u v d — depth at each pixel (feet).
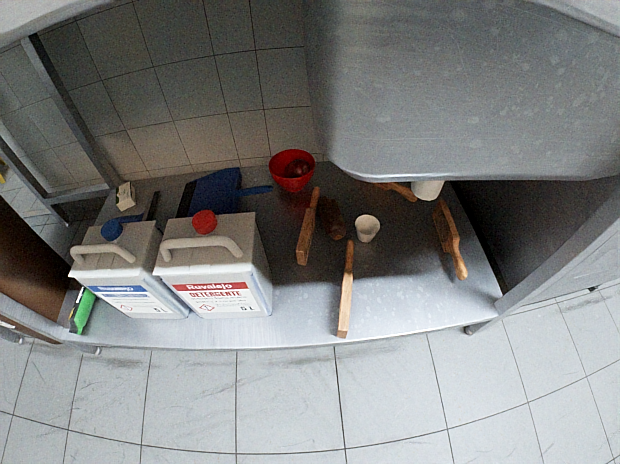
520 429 1.953
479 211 2.842
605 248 1.471
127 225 1.652
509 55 0.551
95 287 1.526
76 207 3.498
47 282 2.014
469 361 2.424
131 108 2.480
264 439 2.032
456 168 0.876
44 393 1.999
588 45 0.494
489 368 2.362
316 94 0.801
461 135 0.764
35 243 1.942
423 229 2.625
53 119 2.315
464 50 0.550
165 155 3.059
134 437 1.915
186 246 1.384
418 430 2.063
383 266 2.378
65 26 1.624
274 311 2.127
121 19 1.748
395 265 2.383
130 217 2.620
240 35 2.109
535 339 2.497
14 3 0.183
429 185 1.780
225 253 1.530
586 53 0.514
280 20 2.047
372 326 2.054
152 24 1.862
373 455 1.950
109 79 2.163
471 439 1.964
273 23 2.061
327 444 2.018
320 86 0.742
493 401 2.157
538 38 0.504
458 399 2.206
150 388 2.225
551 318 2.629
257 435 2.050
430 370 2.398
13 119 2.140
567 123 0.717
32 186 2.679
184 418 2.089
